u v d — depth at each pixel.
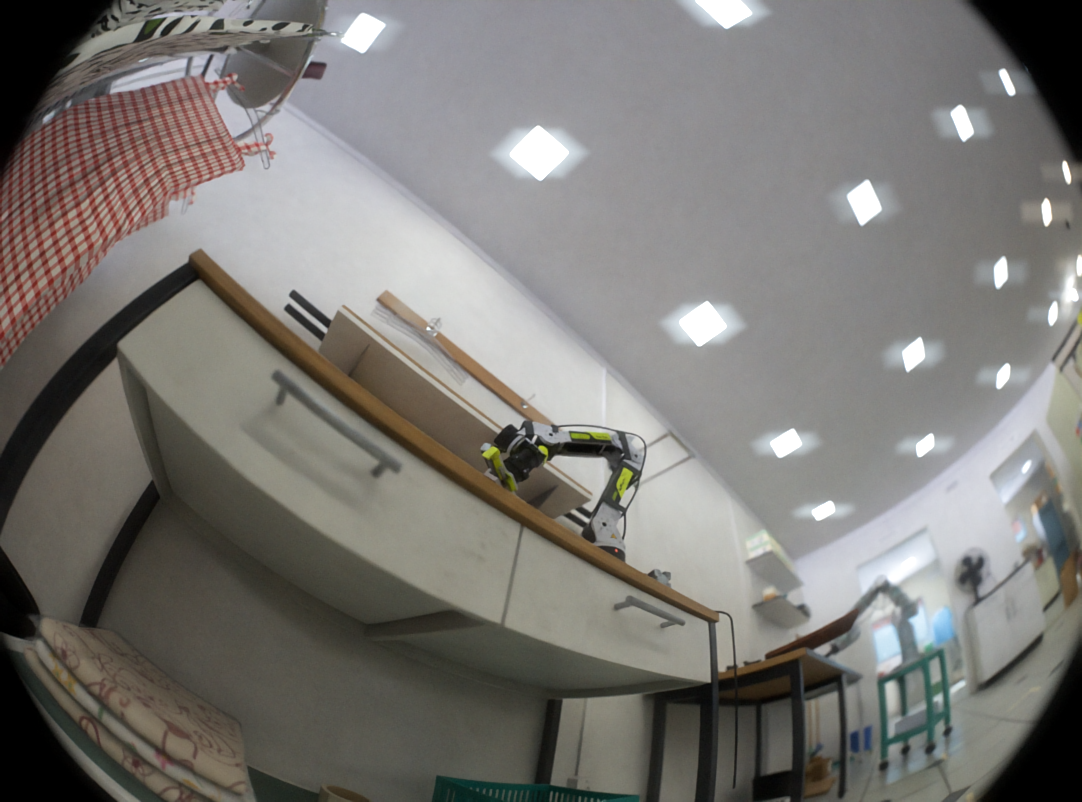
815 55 0.890
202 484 0.361
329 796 0.278
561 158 1.575
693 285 1.895
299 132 1.315
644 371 2.294
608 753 0.809
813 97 1.063
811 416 2.297
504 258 1.958
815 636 0.774
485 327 1.569
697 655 0.575
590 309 2.087
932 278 1.414
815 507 2.926
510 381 1.493
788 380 2.154
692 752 0.995
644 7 0.980
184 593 0.405
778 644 2.099
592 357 2.173
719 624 1.644
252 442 0.283
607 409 1.958
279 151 1.151
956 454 2.223
